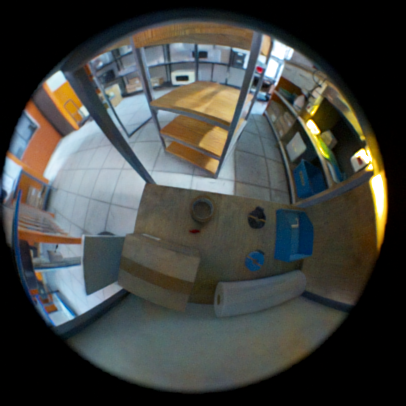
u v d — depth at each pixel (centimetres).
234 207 46.6
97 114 12.6
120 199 75.1
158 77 119.3
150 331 15.4
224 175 79.6
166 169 81.3
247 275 38.1
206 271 39.4
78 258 32.7
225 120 33.6
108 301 18.8
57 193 78.7
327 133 32.2
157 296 23.9
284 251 33.6
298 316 12.2
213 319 25.9
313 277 26.7
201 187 77.0
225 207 46.6
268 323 16.9
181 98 39.4
